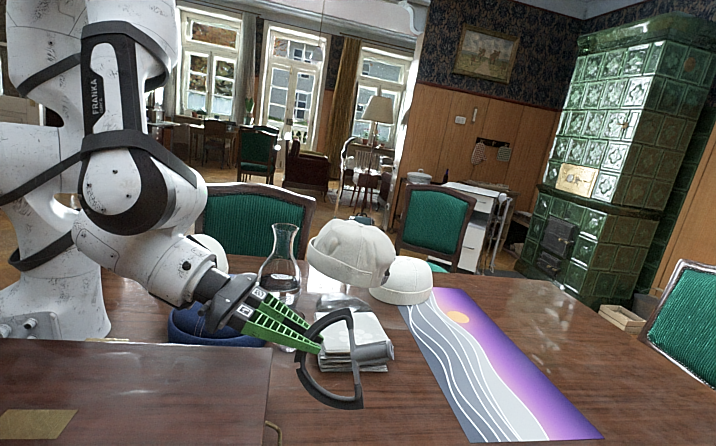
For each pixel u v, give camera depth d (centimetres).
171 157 46.3
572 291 323.6
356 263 85.1
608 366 91.3
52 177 57.3
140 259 48.8
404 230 231.4
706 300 137.0
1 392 43.1
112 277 92.4
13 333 61.2
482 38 420.3
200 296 50.9
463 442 60.5
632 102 286.8
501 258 433.2
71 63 56.2
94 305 67.8
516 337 97.7
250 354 57.3
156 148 43.7
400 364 77.8
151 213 41.8
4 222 295.9
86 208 40.6
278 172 761.0
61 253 61.0
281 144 803.9
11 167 54.0
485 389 74.4
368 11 600.2
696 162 297.9
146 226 42.5
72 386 45.7
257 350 58.5
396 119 837.5
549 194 363.7
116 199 39.8
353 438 57.5
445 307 107.6
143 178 40.8
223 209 132.6
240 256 118.6
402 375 74.4
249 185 136.8
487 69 431.3
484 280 135.1
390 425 61.3
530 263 379.9
